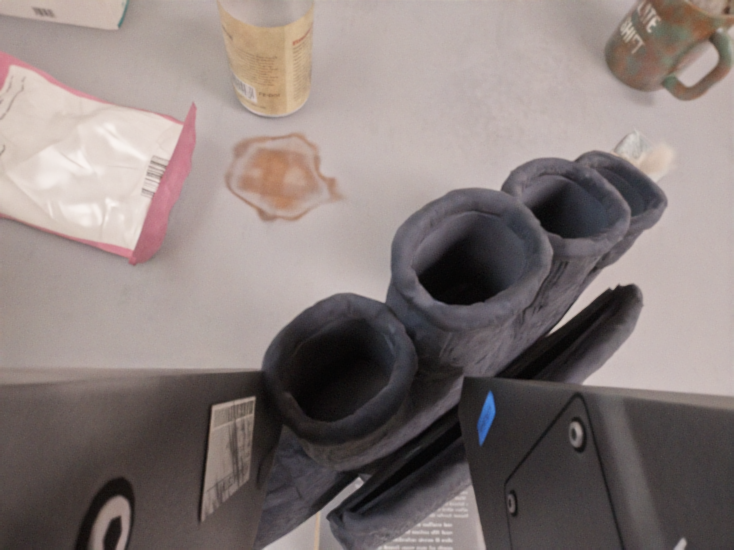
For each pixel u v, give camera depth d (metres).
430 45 0.467
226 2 0.312
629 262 0.422
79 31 0.416
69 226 0.327
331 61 0.444
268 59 0.344
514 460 0.070
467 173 0.427
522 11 0.498
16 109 0.347
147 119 0.349
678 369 0.397
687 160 0.467
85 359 0.335
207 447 0.058
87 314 0.345
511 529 0.070
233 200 0.388
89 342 0.339
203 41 0.431
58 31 0.413
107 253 0.360
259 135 0.410
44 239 0.357
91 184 0.329
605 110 0.472
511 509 0.069
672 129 0.477
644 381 0.389
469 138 0.439
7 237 0.354
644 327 0.404
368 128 0.427
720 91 0.502
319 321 0.090
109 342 0.341
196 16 0.439
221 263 0.370
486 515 0.085
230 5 0.311
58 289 0.347
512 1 0.500
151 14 0.432
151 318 0.350
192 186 0.387
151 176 0.336
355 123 0.427
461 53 0.469
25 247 0.353
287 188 0.398
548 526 0.056
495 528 0.079
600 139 0.460
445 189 0.419
